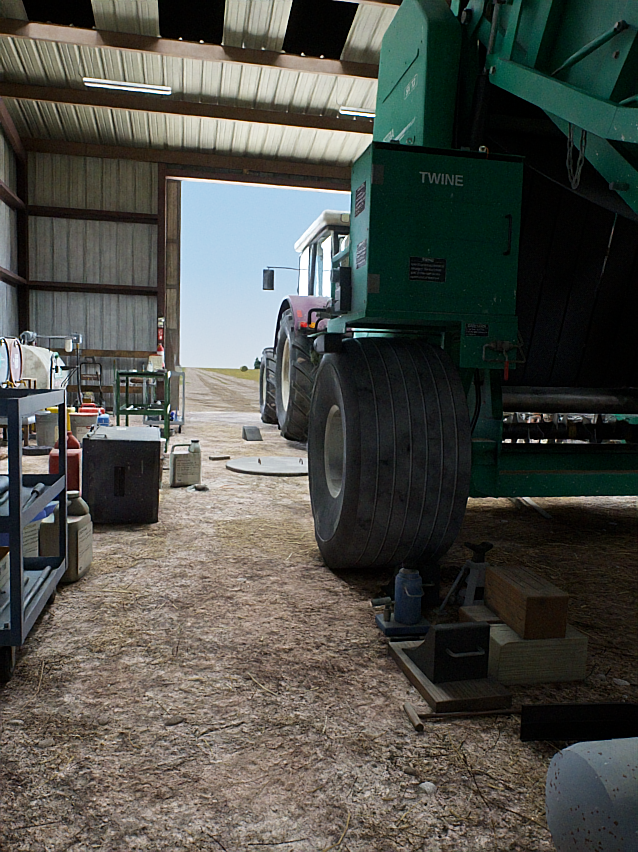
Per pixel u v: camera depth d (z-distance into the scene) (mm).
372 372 2749
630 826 1061
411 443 2648
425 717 1769
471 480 4073
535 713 1684
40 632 2278
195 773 1514
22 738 1635
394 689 1942
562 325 4114
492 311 2563
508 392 3895
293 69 9882
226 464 6103
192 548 3384
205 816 1370
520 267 3911
